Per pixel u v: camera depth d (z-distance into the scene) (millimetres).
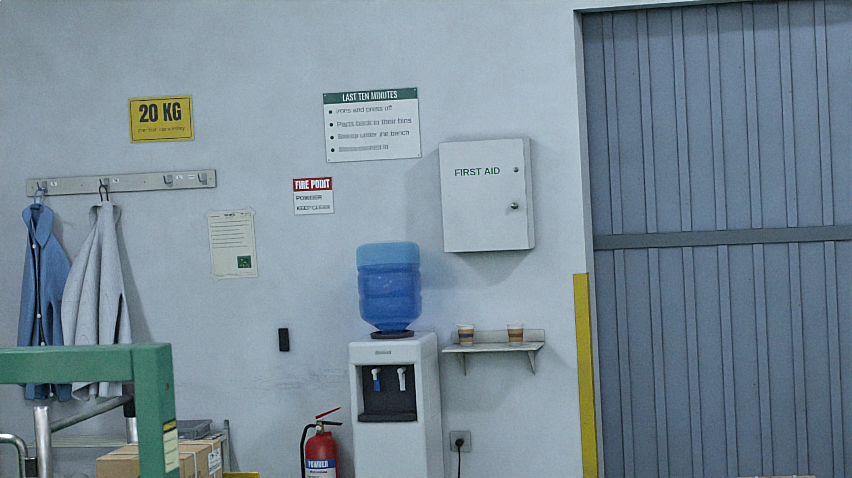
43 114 7840
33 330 7763
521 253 7378
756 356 7461
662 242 7506
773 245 7413
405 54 7437
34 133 7856
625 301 7566
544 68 7303
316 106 7543
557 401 7384
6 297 7942
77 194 7828
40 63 7827
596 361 7510
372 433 7206
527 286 7381
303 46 7539
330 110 7525
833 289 7358
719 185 7439
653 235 7512
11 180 7897
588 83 7549
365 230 7529
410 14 7420
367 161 7507
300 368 7639
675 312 7528
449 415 7498
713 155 7438
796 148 7364
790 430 7448
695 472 7544
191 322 7742
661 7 7455
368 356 7188
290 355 7646
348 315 7572
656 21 7464
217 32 7625
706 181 7460
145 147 7738
